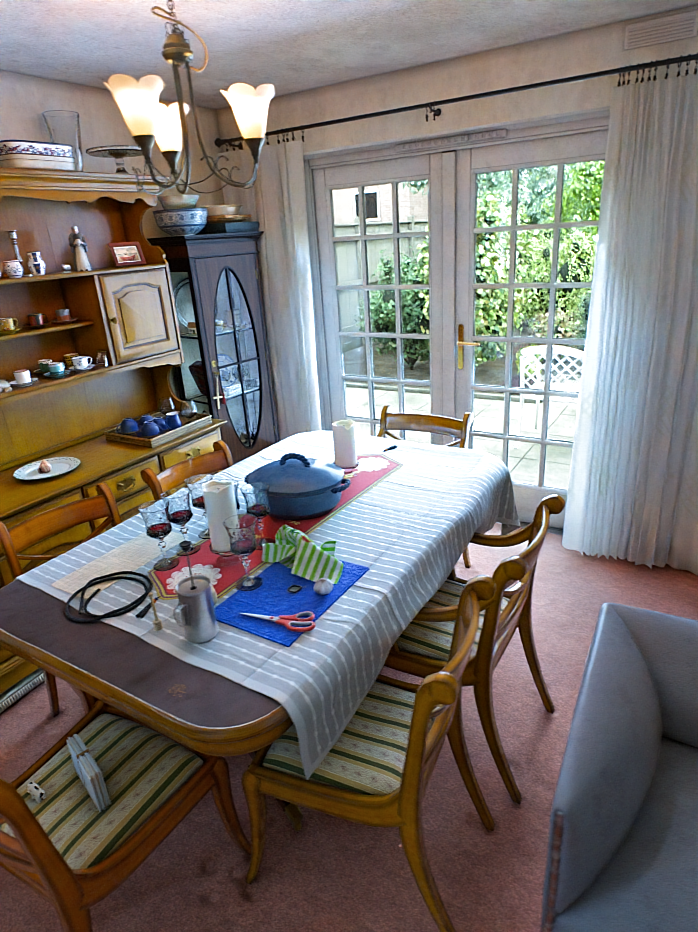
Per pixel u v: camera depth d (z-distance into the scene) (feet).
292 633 4.777
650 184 7.889
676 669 4.676
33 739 7.223
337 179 11.096
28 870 3.811
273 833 5.889
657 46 7.659
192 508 7.178
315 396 12.054
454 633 5.098
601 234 8.393
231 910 5.237
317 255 11.825
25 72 8.221
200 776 4.812
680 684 4.641
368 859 5.585
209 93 10.072
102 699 4.632
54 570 5.982
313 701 4.227
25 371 8.117
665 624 4.868
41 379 8.535
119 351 9.211
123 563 6.020
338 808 4.596
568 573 9.863
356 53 8.370
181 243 9.847
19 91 8.300
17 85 8.266
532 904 5.128
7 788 3.385
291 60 8.496
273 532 6.455
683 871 3.765
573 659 7.938
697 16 7.346
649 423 9.027
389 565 5.667
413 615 5.429
